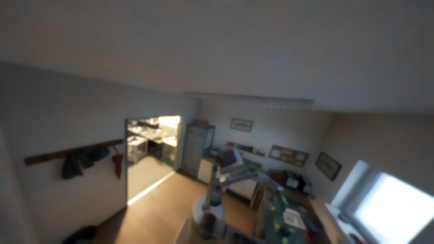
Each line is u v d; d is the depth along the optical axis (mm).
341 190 1159
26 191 818
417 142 728
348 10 106
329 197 1264
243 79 402
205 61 275
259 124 2118
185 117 2327
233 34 161
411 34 125
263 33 151
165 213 1632
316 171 1624
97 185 1223
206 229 693
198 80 514
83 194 1132
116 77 731
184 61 292
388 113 930
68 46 285
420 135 725
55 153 878
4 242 560
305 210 1391
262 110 2059
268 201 1421
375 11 104
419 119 752
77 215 1138
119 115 1221
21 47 339
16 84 676
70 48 297
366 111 979
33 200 859
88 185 1149
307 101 685
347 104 703
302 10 112
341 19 116
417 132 742
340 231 1030
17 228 587
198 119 2593
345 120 1386
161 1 121
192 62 293
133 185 2071
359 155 1077
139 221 1487
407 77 231
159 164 2830
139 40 211
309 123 1743
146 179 2261
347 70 232
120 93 1171
